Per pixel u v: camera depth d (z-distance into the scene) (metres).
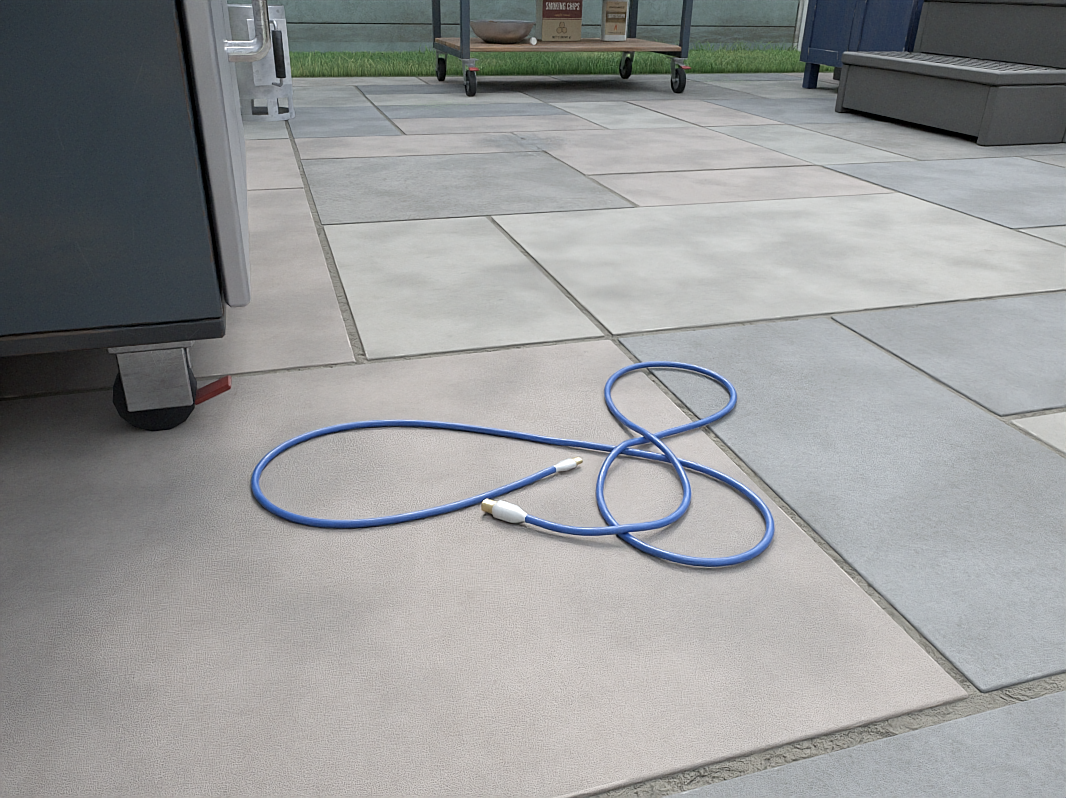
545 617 0.560
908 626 0.563
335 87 3.206
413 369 0.910
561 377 0.899
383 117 2.541
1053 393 0.887
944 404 0.859
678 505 0.683
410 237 1.371
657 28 5.023
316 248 1.308
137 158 0.641
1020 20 2.441
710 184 1.786
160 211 0.661
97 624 0.545
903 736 0.477
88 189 0.640
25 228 0.639
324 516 0.659
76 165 0.631
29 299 0.661
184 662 0.516
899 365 0.946
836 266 1.275
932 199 1.697
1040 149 2.265
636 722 0.482
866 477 0.728
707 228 1.458
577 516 0.666
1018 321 1.079
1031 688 0.515
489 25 3.059
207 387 0.789
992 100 2.242
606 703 0.494
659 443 0.744
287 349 0.953
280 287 1.142
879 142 2.315
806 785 0.447
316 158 1.952
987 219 1.559
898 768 0.458
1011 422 0.830
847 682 0.513
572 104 2.899
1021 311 1.113
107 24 0.598
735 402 0.840
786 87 3.524
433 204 1.576
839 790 0.444
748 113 2.800
